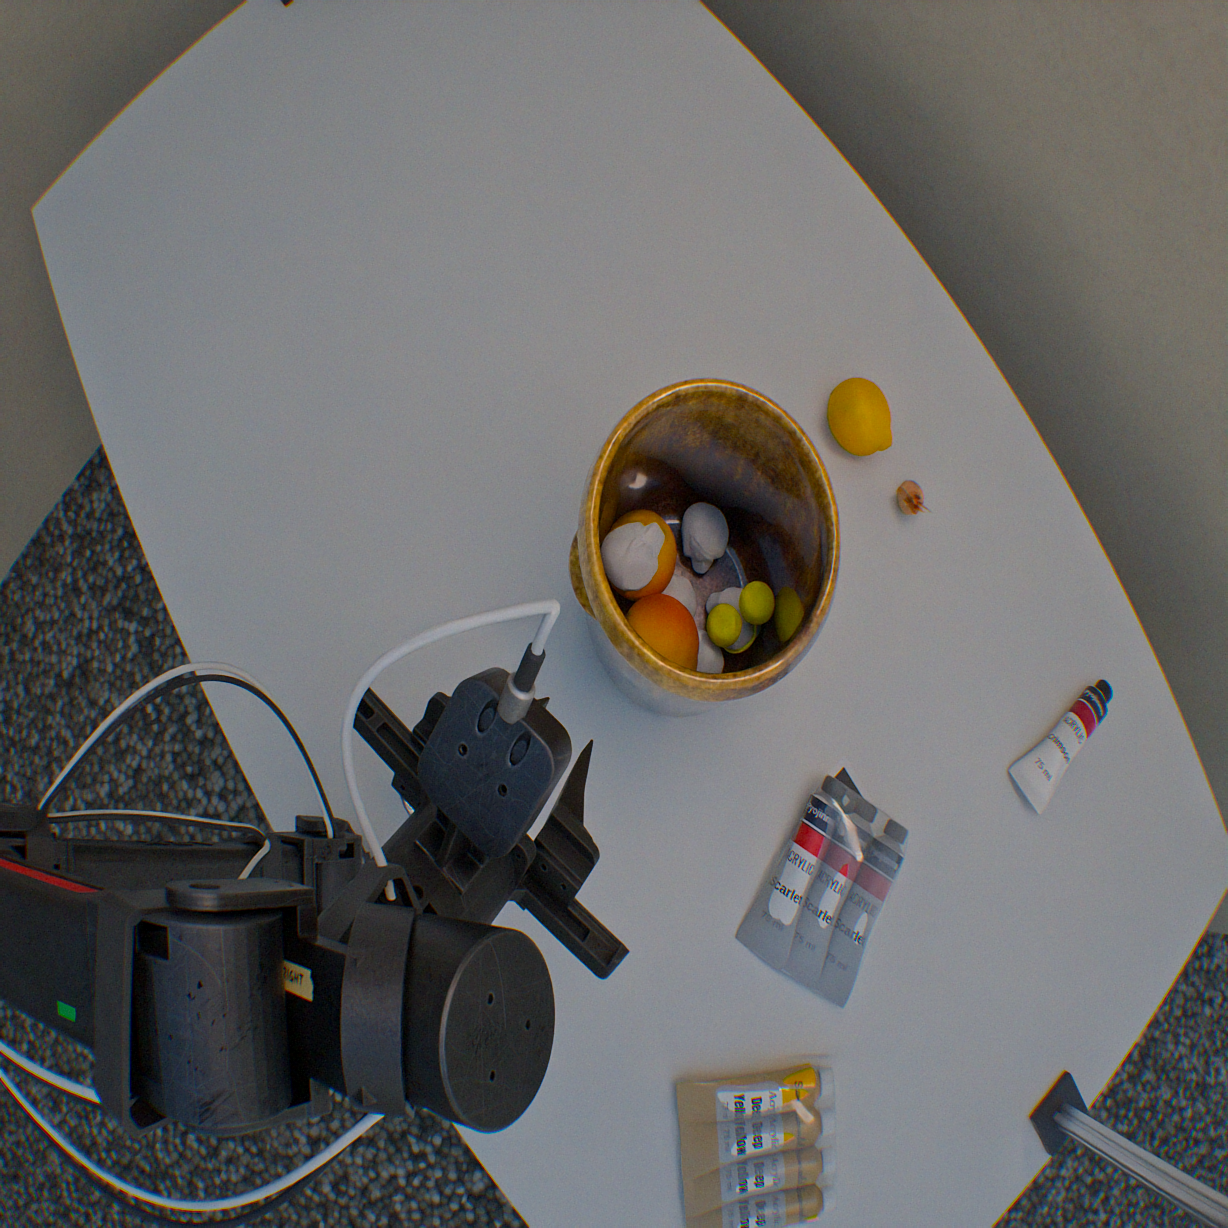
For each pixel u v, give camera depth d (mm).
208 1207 259
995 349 917
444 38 788
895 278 753
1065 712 697
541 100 775
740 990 662
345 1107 1329
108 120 953
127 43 874
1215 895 670
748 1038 656
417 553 708
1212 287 535
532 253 748
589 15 794
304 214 755
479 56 784
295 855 522
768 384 733
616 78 781
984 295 876
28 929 240
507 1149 640
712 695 473
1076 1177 1305
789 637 511
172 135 774
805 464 495
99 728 394
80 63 824
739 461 580
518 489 717
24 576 1452
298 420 724
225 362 732
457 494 715
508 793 288
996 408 737
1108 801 685
